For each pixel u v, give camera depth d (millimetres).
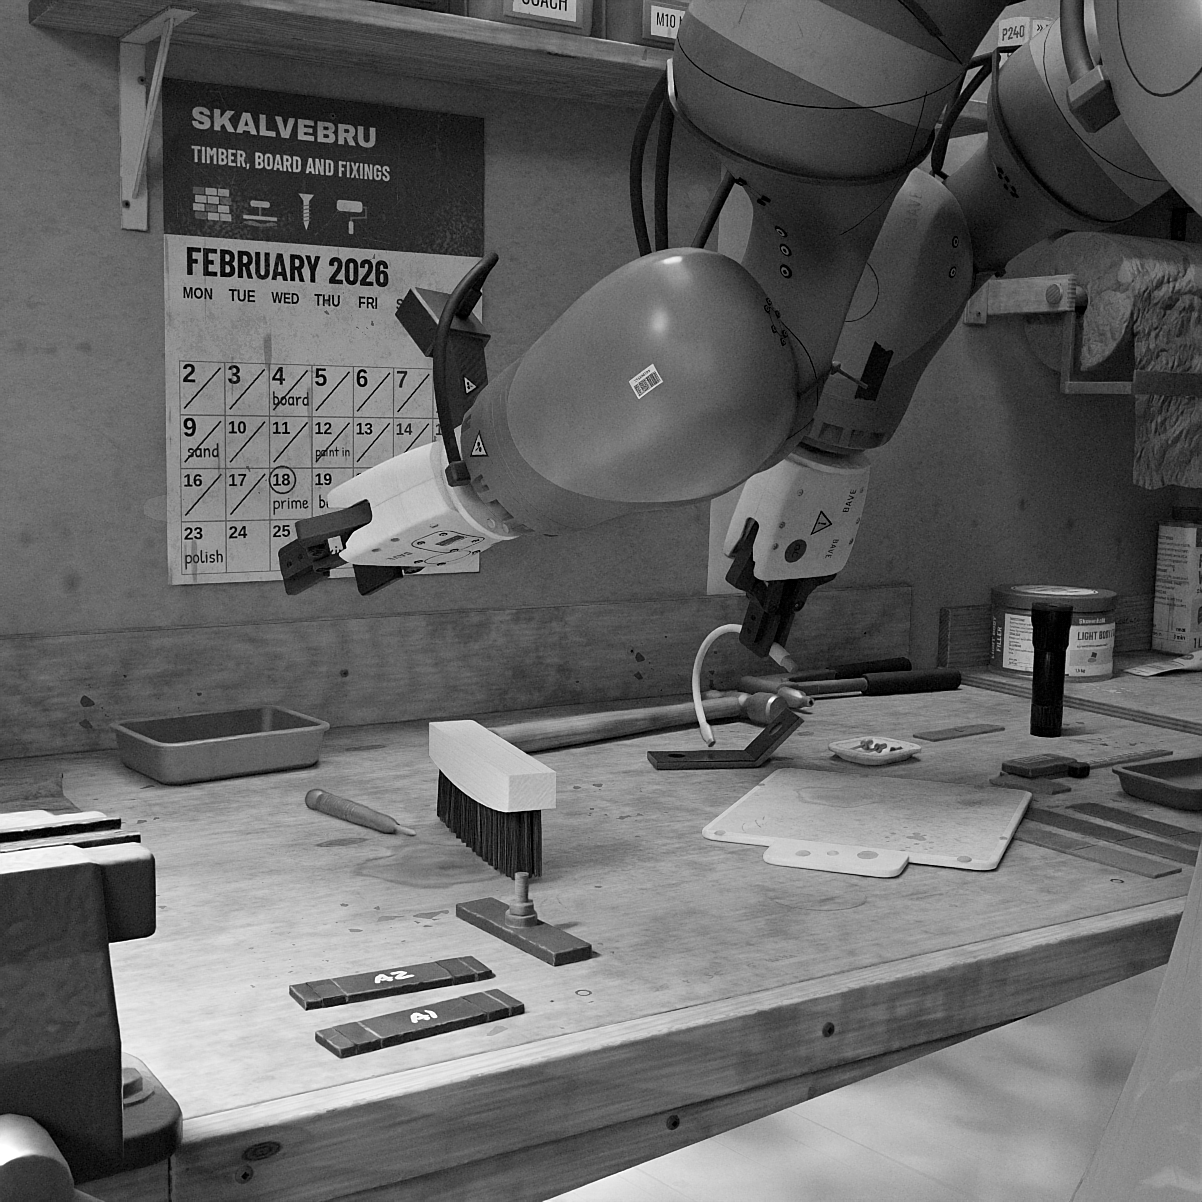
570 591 1595
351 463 1450
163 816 1136
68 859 559
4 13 1256
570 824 1137
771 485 1210
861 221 822
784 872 1029
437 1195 734
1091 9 1023
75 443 1322
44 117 1281
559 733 1372
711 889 990
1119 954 940
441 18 1270
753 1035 796
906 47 735
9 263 1279
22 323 1289
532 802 979
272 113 1375
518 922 885
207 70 1346
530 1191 761
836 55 732
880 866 1026
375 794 1212
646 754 1370
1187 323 1754
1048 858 1074
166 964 840
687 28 777
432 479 933
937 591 1863
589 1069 744
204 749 1229
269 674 1414
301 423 1420
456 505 935
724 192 944
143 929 574
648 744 1411
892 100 748
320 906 941
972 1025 880
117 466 1342
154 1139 617
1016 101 1044
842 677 1710
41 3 1227
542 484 877
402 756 1343
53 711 1317
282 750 1272
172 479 1364
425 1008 773
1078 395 1953
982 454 1877
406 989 805
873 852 1055
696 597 1656
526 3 1306
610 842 1092
